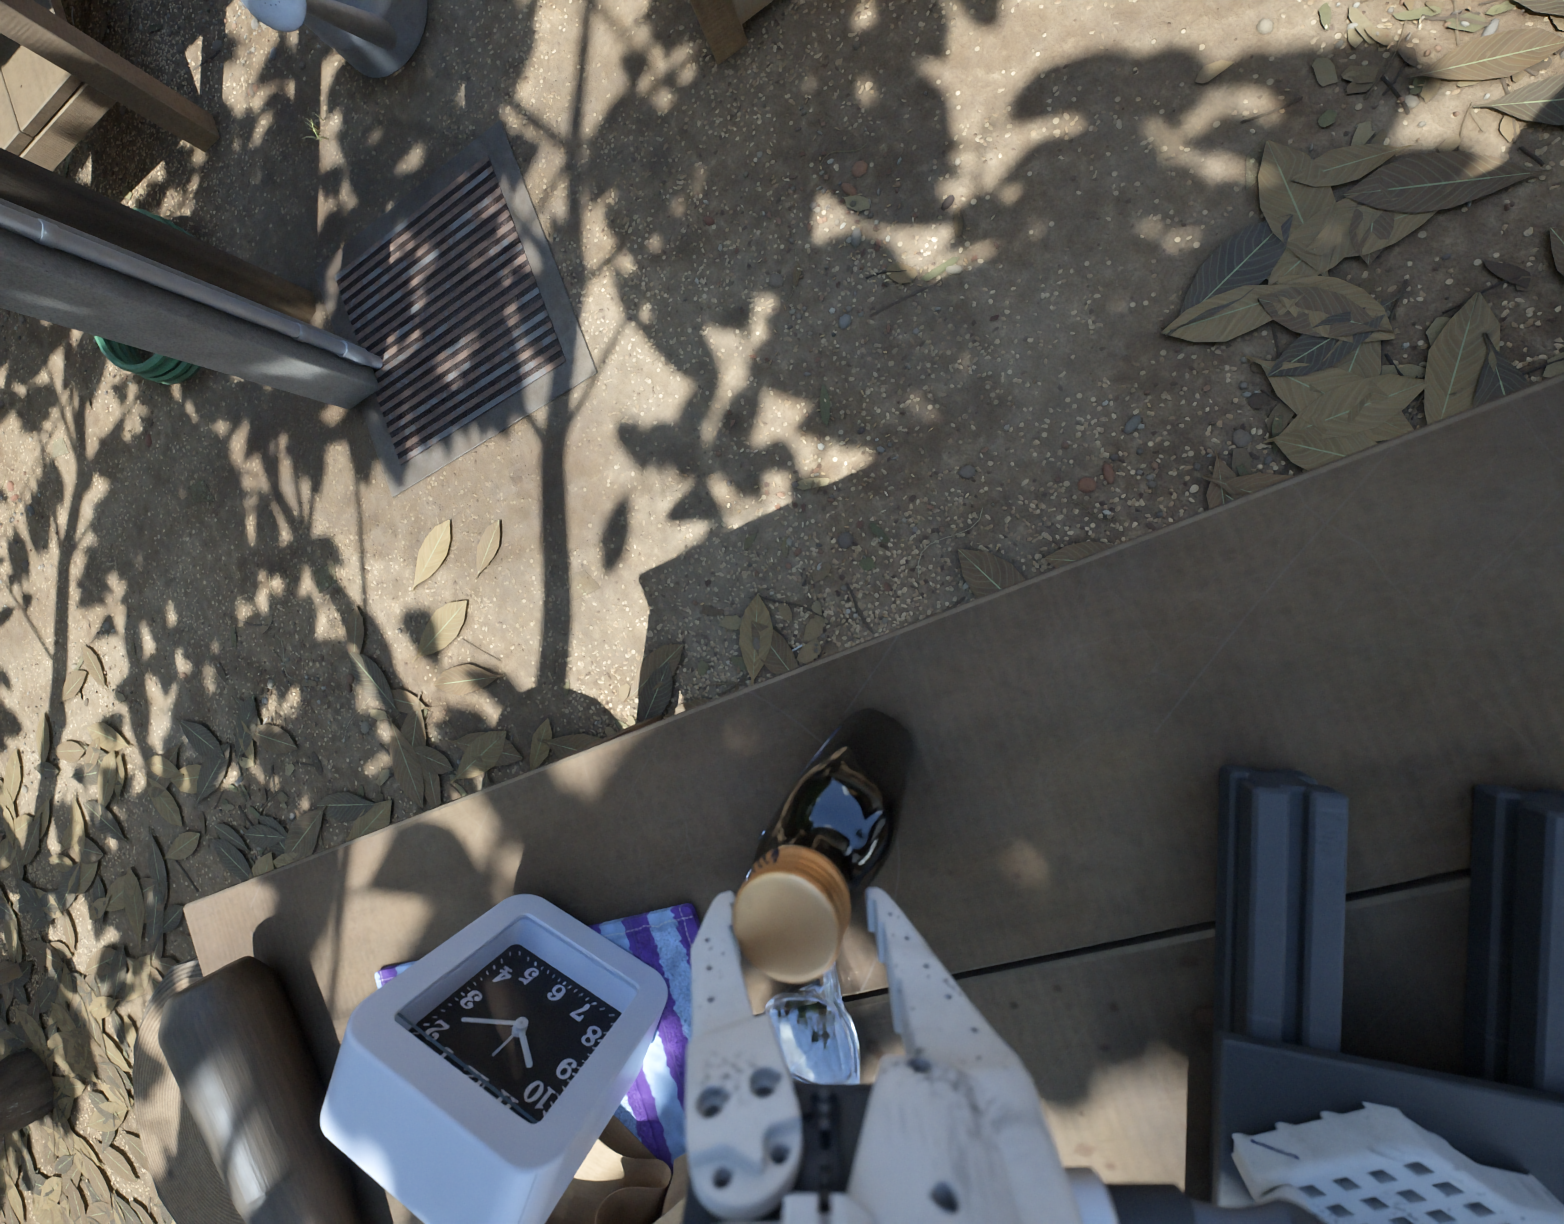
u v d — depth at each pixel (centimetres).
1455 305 68.8
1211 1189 24.4
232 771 133.3
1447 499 21.8
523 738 109.6
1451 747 22.0
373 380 115.4
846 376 89.8
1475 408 21.6
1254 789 21.4
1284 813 21.1
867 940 28.7
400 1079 22.2
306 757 126.3
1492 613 21.5
